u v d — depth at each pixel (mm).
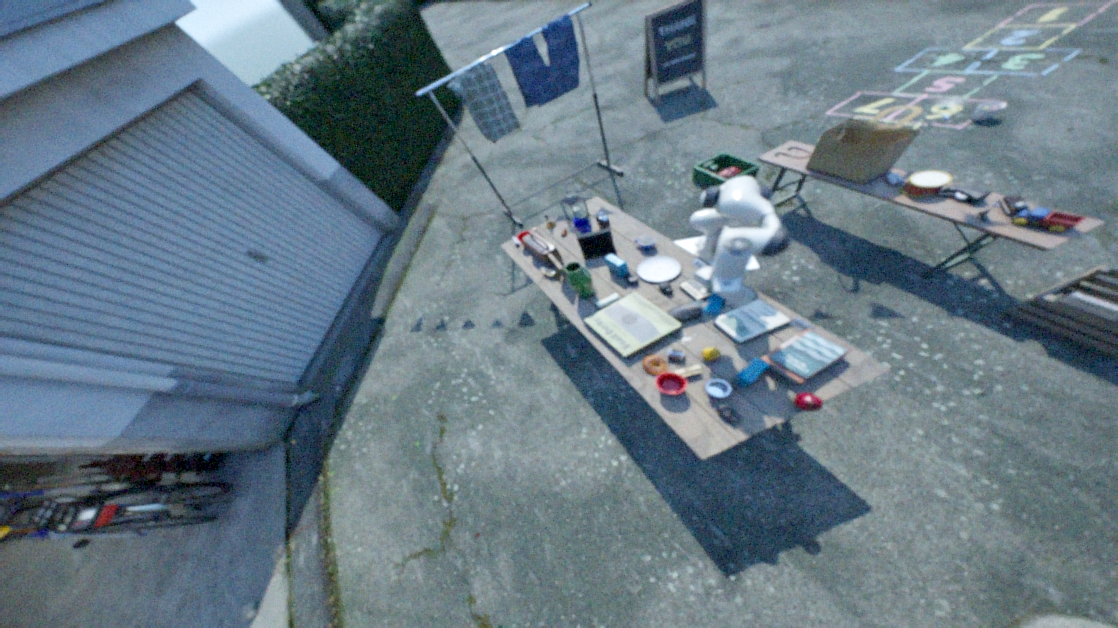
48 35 1613
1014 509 1289
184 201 2324
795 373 1118
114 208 2025
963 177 2145
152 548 2444
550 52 2278
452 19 10755
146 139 2167
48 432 1655
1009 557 1228
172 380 2003
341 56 3552
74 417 1731
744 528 1500
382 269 3631
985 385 1526
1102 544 1181
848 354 1159
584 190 3317
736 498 1570
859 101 2837
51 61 1616
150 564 2370
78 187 1894
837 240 2165
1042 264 1731
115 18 1825
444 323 2849
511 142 4420
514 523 1800
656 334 1365
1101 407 1373
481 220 3579
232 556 2207
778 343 1253
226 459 2726
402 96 4372
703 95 3637
